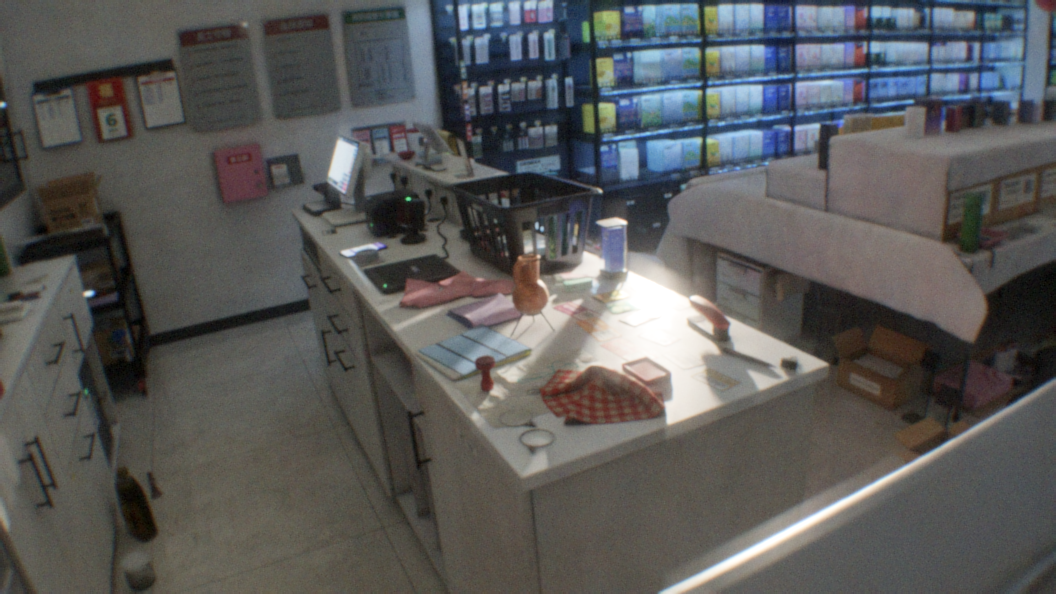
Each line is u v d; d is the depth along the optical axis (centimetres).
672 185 503.1
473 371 148.3
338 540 238.3
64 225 350.7
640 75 470.1
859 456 258.8
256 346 404.6
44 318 209.1
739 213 332.9
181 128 388.1
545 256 203.4
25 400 171.6
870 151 269.2
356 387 256.2
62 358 222.9
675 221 375.5
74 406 223.9
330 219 282.6
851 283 280.1
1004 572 8.8
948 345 336.7
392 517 248.8
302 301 450.6
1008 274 248.4
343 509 254.8
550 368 148.4
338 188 279.7
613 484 124.3
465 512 153.3
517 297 162.3
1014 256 247.1
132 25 359.4
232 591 215.7
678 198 370.6
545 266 204.9
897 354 300.0
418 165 292.2
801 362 141.7
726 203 340.7
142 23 361.5
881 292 267.3
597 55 490.7
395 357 222.2
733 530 144.1
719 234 349.4
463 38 445.1
